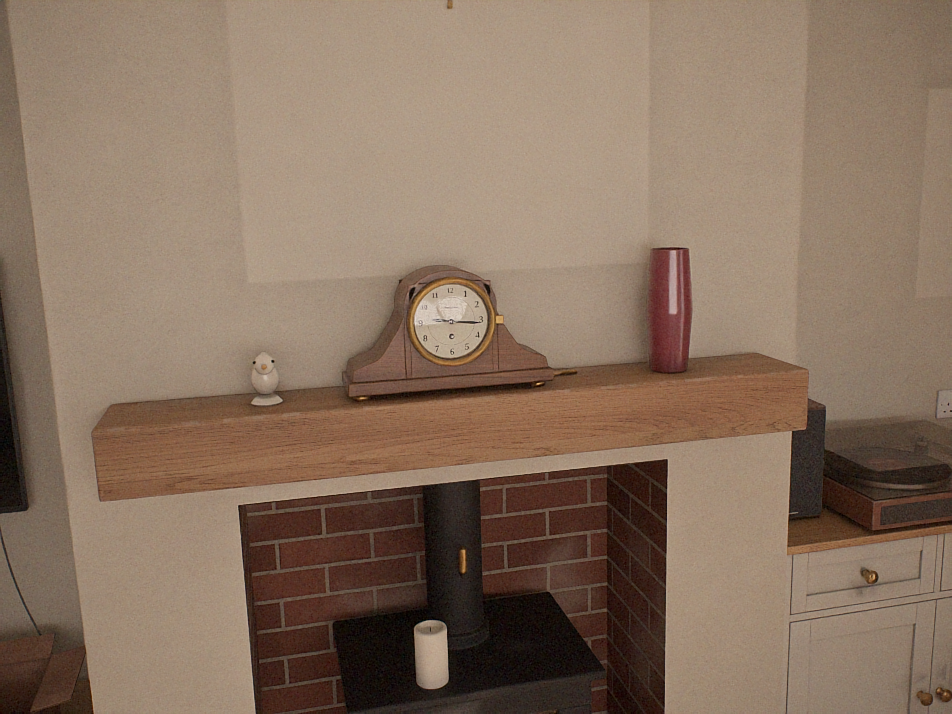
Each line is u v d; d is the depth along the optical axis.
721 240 1.827
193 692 1.727
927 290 2.501
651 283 1.690
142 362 1.595
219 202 1.578
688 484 1.911
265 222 1.603
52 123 1.492
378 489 1.744
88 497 1.614
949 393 2.572
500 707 1.813
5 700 1.919
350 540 2.116
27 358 1.965
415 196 1.660
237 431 1.469
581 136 1.716
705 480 1.919
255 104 1.563
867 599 2.120
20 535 2.028
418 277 1.554
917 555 2.143
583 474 2.234
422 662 1.774
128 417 1.488
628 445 1.648
